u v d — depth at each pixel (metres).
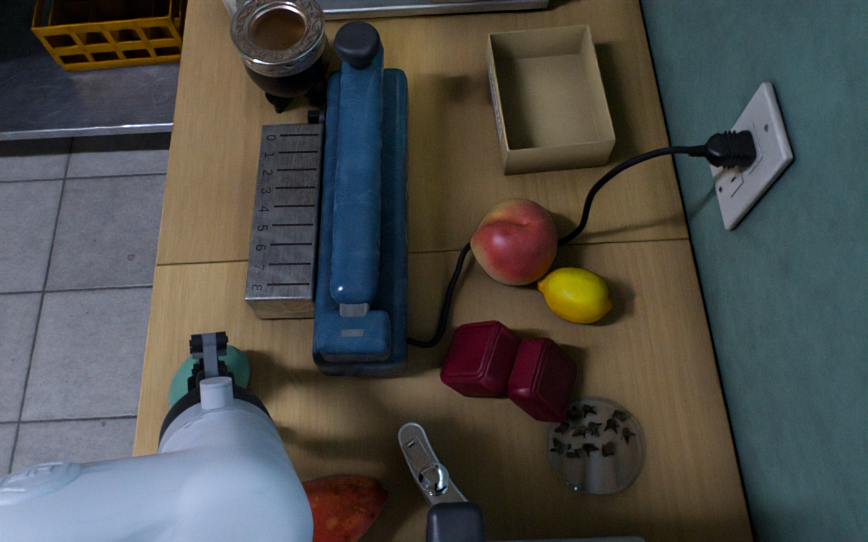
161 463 0.331
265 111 0.791
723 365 0.654
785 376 0.539
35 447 1.492
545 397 0.603
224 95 0.802
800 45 0.495
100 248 1.676
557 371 0.620
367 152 0.635
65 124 1.580
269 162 0.694
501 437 0.639
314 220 0.666
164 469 0.326
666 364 0.661
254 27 0.721
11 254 1.677
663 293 0.689
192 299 0.703
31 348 1.581
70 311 1.614
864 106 0.426
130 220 1.703
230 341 0.684
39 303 1.624
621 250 0.709
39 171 1.768
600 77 0.734
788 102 0.515
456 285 0.700
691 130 0.704
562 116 0.772
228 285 0.708
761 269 0.569
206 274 0.713
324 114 0.729
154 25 1.518
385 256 0.647
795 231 0.514
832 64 0.457
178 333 0.689
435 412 0.650
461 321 0.684
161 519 0.308
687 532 0.602
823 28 0.465
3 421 1.517
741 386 0.618
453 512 0.301
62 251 1.676
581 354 0.667
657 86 0.799
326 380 0.666
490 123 0.775
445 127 0.775
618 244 0.712
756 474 0.597
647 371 0.659
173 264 0.722
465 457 0.633
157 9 1.644
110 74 1.632
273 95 0.761
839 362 0.466
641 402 0.647
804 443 0.516
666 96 0.771
